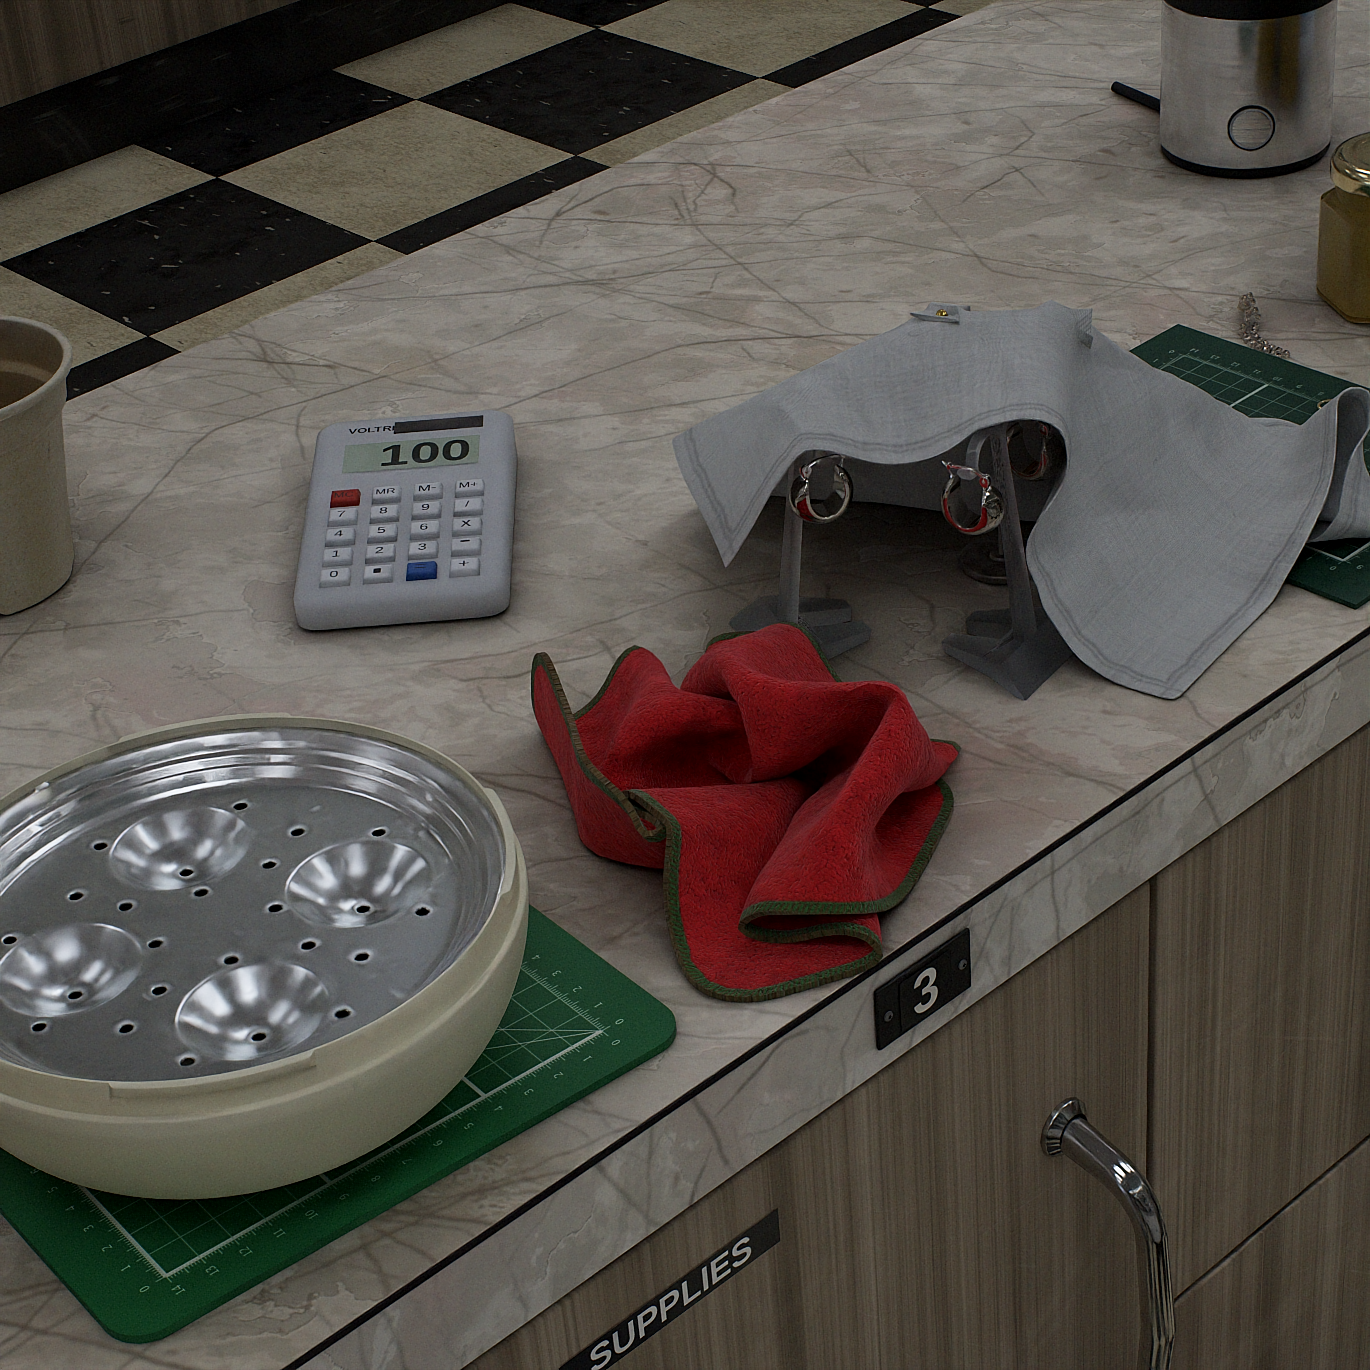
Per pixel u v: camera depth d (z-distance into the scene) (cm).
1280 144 124.7
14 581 101.0
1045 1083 90.5
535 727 92.9
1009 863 84.6
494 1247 73.7
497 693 94.8
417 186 330.5
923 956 82.7
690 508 104.5
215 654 98.4
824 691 83.4
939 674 93.7
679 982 81.1
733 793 84.9
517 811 88.9
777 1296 84.1
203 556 104.3
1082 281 118.1
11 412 96.7
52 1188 75.4
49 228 328.6
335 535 101.3
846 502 90.8
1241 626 94.4
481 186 328.9
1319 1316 111.3
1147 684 91.9
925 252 121.8
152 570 103.8
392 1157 75.4
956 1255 90.4
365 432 107.4
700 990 80.6
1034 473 92.0
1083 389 94.2
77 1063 72.1
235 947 75.7
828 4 371.6
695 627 97.4
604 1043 78.6
